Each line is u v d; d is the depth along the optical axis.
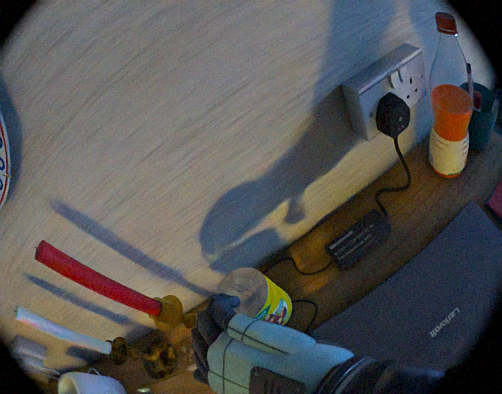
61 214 0.261
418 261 0.309
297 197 0.395
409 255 0.344
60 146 0.219
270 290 0.329
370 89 0.277
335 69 0.284
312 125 0.324
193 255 0.386
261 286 0.329
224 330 0.195
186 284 0.425
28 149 0.203
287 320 0.379
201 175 0.307
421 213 0.368
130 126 0.240
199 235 0.366
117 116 0.229
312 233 0.453
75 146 0.226
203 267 0.413
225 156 0.304
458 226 0.297
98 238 0.302
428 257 0.303
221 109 0.267
